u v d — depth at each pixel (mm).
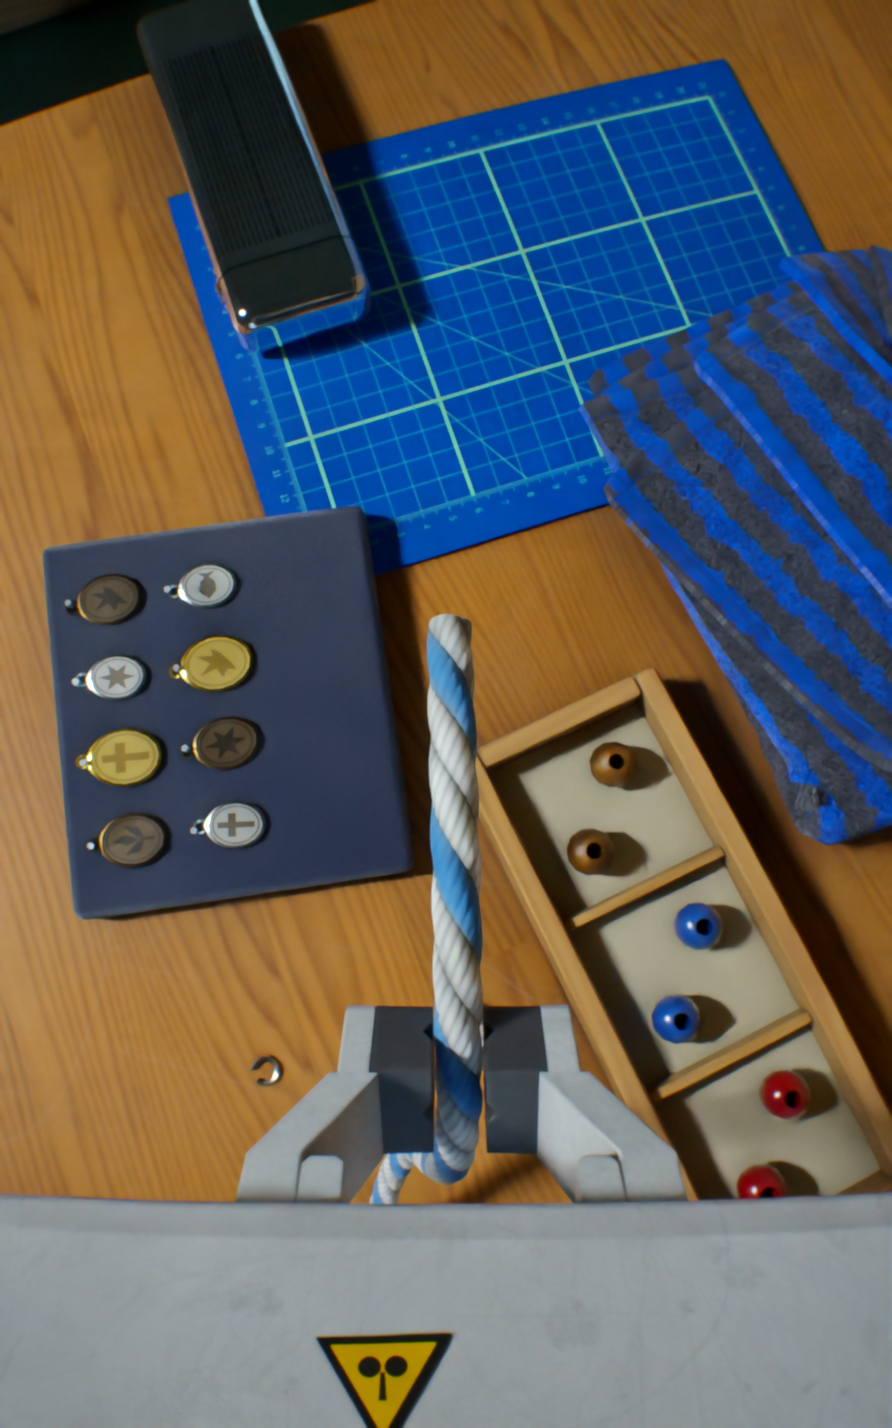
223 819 328
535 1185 321
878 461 336
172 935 336
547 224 383
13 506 364
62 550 345
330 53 401
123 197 388
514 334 374
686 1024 314
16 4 1379
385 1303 107
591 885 332
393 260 380
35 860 340
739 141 391
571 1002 325
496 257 380
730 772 346
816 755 321
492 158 389
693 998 325
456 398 369
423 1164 204
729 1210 117
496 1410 95
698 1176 315
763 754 347
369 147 390
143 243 384
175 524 362
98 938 335
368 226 383
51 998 332
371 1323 105
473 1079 161
